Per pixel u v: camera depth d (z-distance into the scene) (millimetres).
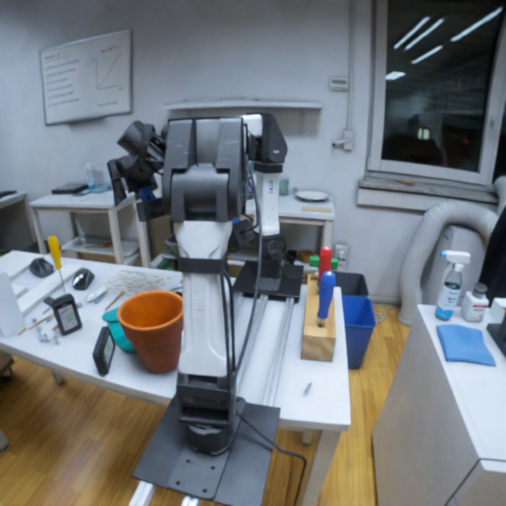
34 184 2459
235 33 1732
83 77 1992
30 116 2199
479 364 655
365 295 1776
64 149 2265
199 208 362
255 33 1713
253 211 1713
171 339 575
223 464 400
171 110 2006
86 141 2204
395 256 2116
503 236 1000
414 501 642
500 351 688
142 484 370
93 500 924
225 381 383
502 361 653
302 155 1976
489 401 547
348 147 1872
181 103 1771
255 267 1018
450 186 1985
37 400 1320
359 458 1137
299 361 661
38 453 1062
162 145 676
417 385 812
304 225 2158
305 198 1870
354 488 1009
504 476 421
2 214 2691
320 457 577
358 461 1124
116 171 703
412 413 802
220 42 1770
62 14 1818
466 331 741
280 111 1891
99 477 1010
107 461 1083
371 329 1512
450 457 531
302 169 2012
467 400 560
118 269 1048
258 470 401
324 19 1603
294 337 738
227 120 358
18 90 2121
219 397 380
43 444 1103
